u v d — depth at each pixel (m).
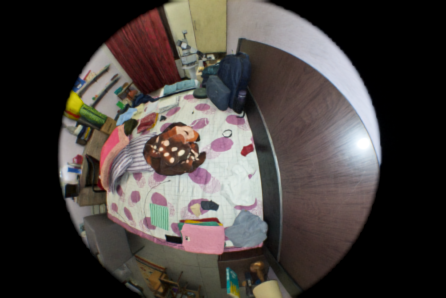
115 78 0.686
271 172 0.383
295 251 0.129
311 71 0.091
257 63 0.306
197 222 0.417
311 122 0.150
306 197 0.168
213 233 0.364
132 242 0.635
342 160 0.075
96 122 0.517
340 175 0.077
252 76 0.404
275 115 0.306
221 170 0.538
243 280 0.234
